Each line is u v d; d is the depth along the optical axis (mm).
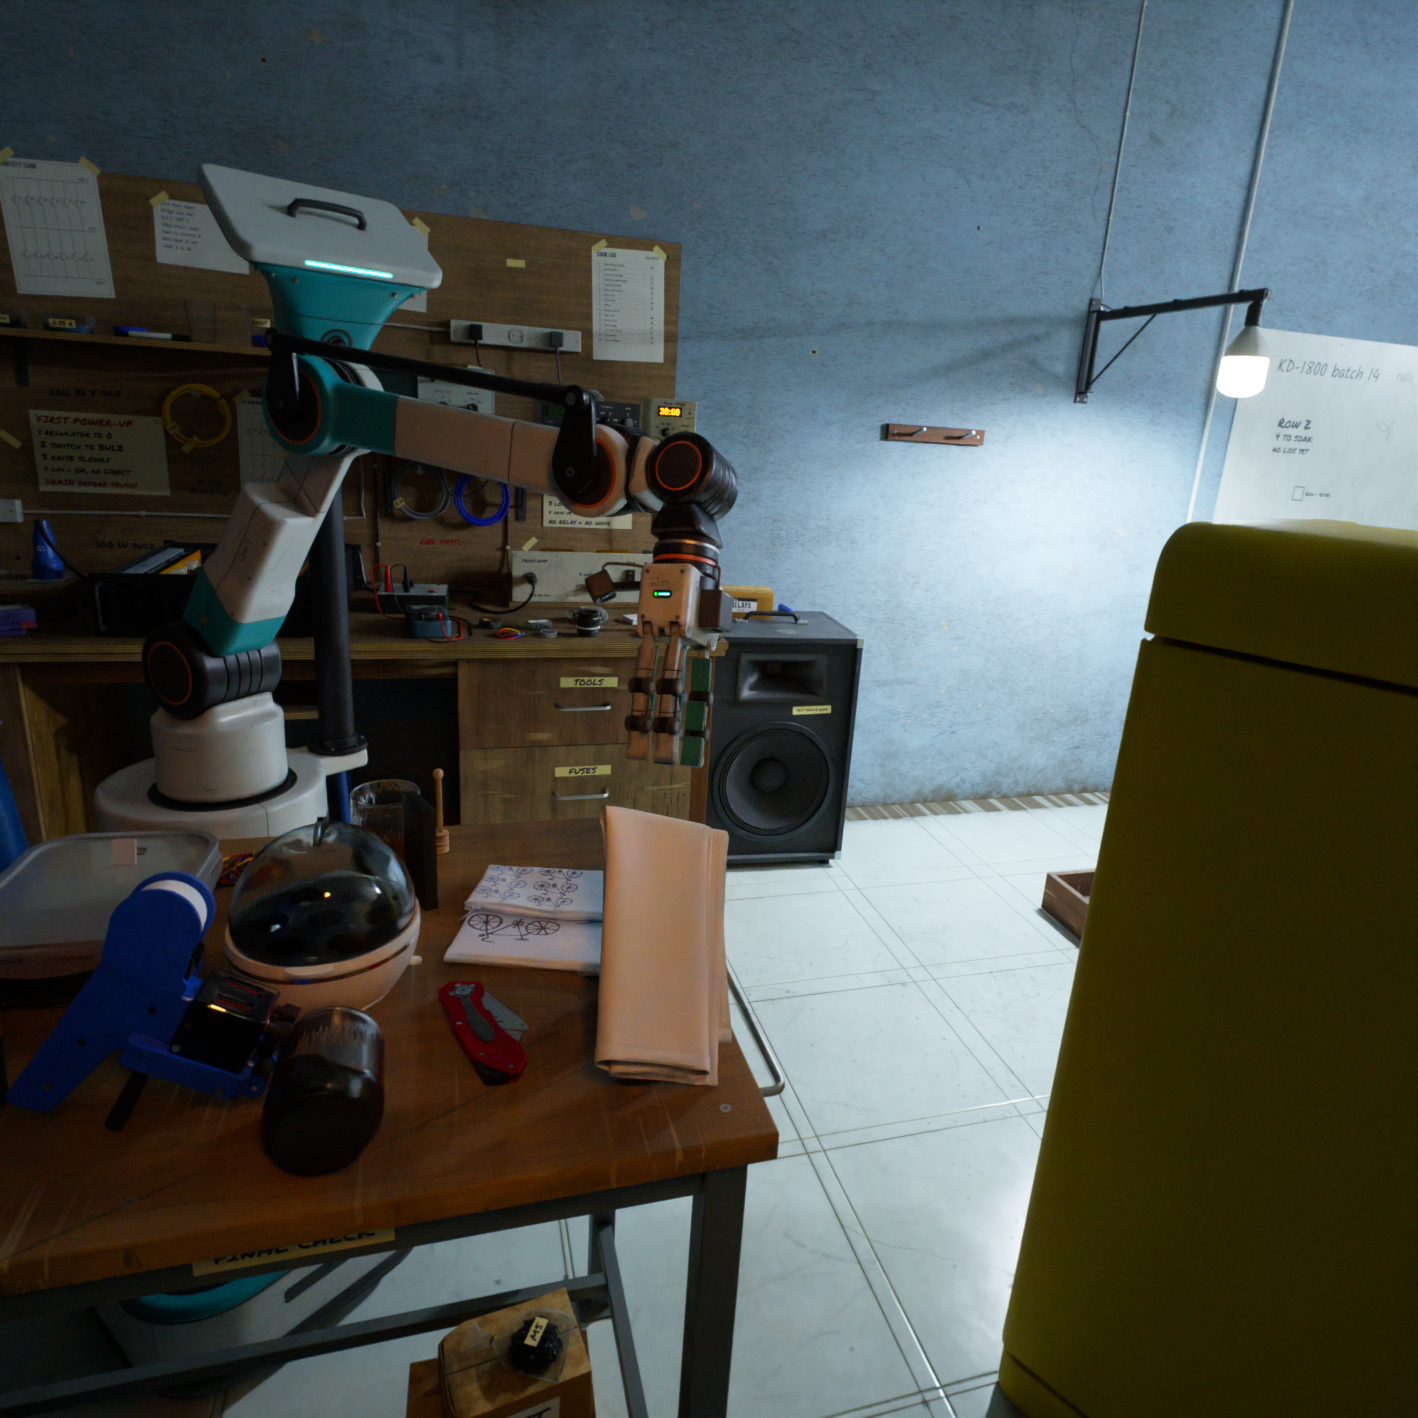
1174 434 3482
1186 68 3092
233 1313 1266
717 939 848
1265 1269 1086
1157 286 3289
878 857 3142
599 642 2296
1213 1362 1146
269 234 1136
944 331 3113
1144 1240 1191
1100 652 3671
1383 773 937
